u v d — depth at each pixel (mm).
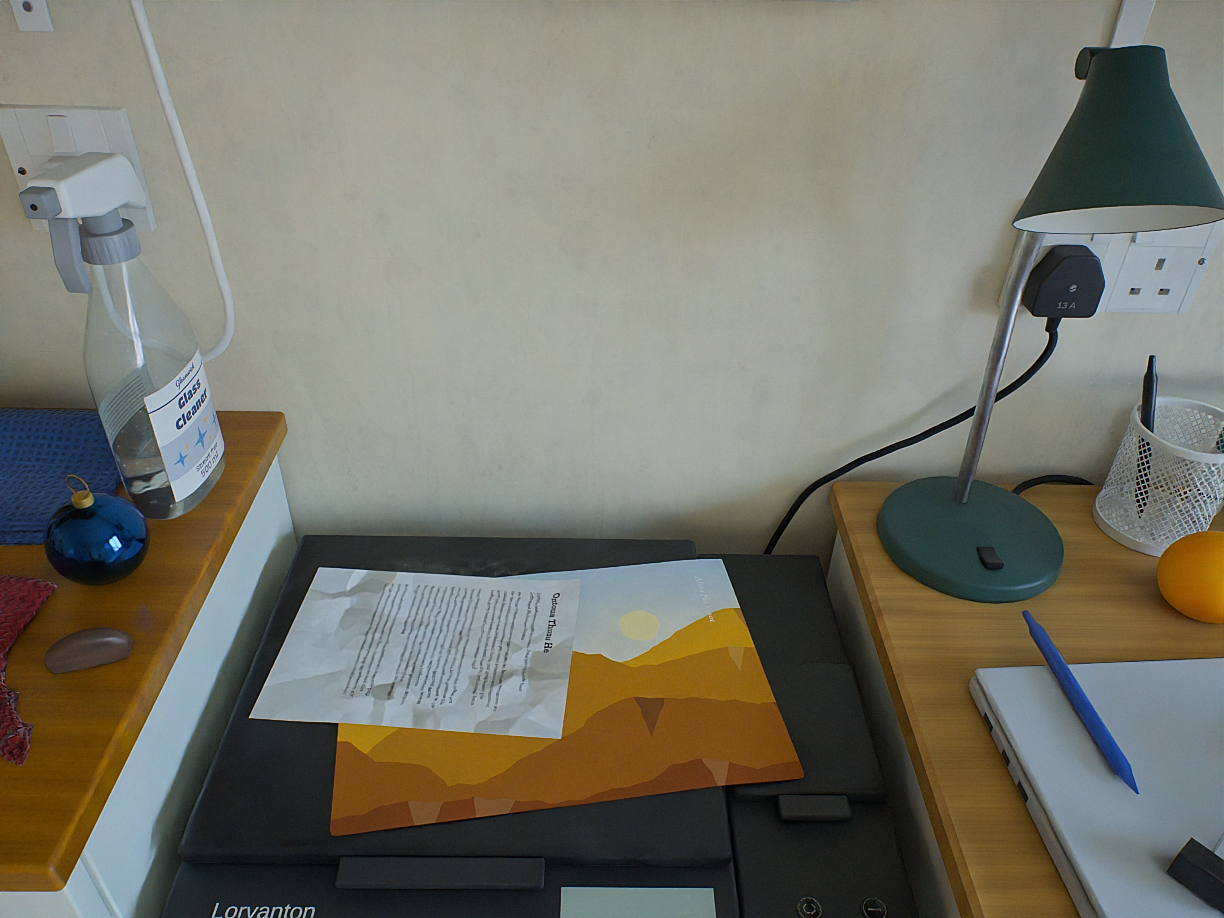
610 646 684
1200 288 722
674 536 864
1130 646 652
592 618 706
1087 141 508
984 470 822
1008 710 576
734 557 797
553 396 775
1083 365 761
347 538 777
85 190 538
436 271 710
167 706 589
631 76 629
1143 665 609
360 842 555
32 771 493
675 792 587
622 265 708
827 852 577
